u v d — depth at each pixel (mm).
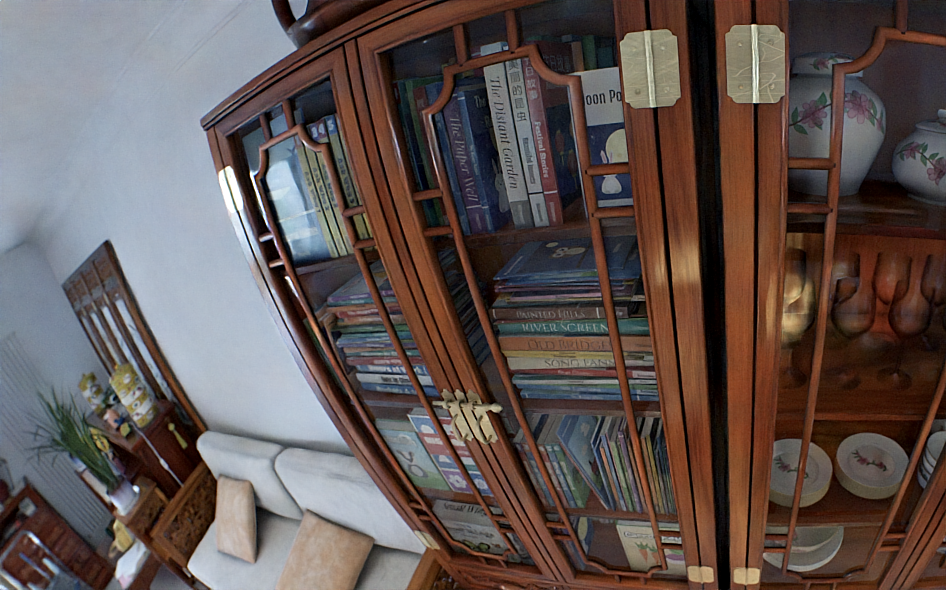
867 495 934
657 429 875
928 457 895
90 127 490
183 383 1500
